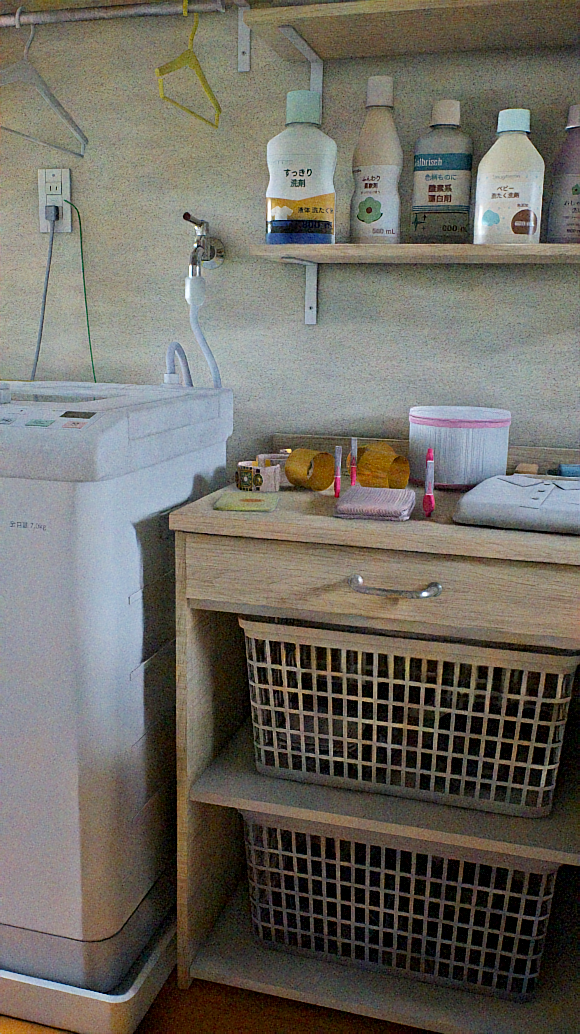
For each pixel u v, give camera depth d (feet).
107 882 4.647
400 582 4.252
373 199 5.229
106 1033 4.674
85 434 4.170
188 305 6.056
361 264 5.698
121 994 4.945
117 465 4.312
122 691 4.576
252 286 5.913
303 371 5.928
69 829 4.572
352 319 5.778
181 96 5.806
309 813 4.679
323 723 5.066
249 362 6.016
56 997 4.709
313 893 5.457
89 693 4.411
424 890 5.155
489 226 4.957
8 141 6.183
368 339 5.774
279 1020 4.856
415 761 5.177
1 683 4.517
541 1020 4.731
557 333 5.460
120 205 6.053
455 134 5.116
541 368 5.523
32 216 6.239
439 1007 4.804
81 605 4.316
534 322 5.484
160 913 5.272
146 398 5.100
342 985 4.948
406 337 5.707
